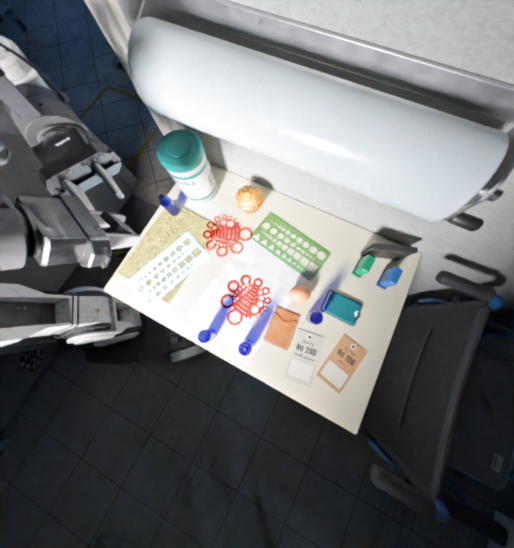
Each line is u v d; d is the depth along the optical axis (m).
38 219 0.238
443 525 1.061
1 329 0.503
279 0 0.251
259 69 0.248
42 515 1.134
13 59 0.310
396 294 0.538
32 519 1.131
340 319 0.524
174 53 0.265
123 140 1.710
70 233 0.256
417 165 0.229
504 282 0.515
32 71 0.332
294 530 1.079
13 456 1.205
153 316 0.548
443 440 0.434
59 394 1.274
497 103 0.238
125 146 1.695
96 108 1.802
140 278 0.569
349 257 0.566
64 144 0.328
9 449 1.214
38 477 1.176
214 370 1.273
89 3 0.355
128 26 0.372
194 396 1.245
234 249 0.583
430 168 0.227
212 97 0.271
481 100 0.241
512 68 0.215
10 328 0.517
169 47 0.266
